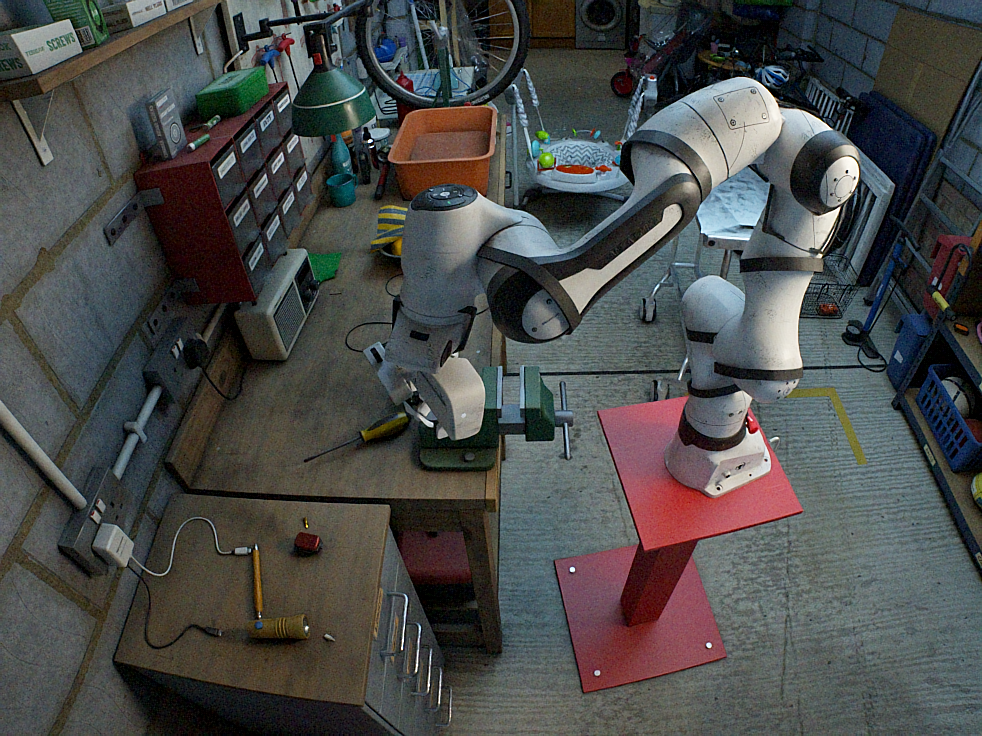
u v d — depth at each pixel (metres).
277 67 1.357
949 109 2.047
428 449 1.055
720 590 1.703
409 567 1.450
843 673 1.431
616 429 1.187
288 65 1.428
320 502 1.021
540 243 0.598
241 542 0.903
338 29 1.944
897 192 2.382
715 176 0.600
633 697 1.481
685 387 2.069
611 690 1.504
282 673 0.739
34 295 0.641
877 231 2.547
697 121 0.578
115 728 0.712
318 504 0.958
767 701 1.413
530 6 5.906
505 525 1.940
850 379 2.320
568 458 0.982
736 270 2.928
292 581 0.852
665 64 4.093
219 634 0.775
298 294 1.303
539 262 0.561
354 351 1.279
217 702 0.870
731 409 0.932
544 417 0.989
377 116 2.363
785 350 0.783
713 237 1.530
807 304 2.705
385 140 2.025
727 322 0.851
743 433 1.006
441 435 0.760
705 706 1.433
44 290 0.661
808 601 1.629
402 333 0.644
